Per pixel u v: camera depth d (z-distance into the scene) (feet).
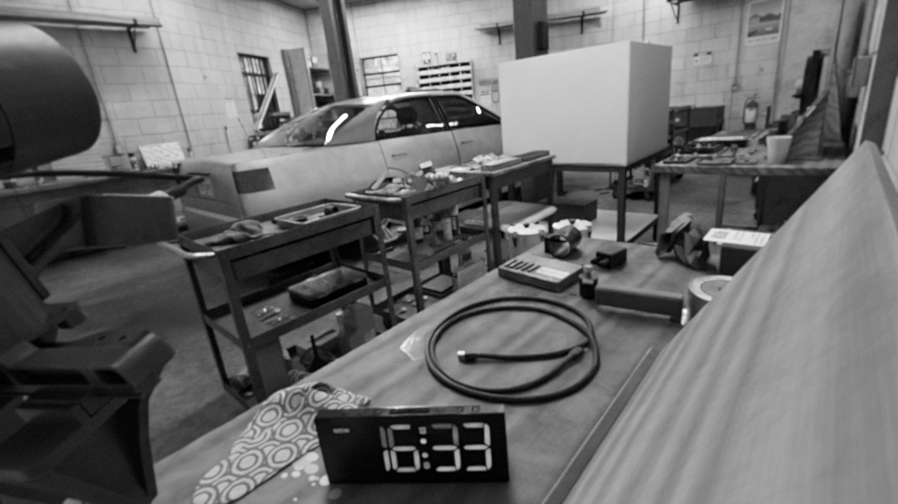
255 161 9.650
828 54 8.410
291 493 1.370
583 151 9.307
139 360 0.482
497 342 2.121
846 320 0.466
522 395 1.720
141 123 16.921
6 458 0.460
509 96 10.133
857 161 1.091
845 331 0.448
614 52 8.299
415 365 1.996
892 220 0.572
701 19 21.161
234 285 4.668
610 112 8.682
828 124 7.095
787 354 0.543
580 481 1.189
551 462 1.389
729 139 7.545
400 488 1.349
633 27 23.278
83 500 0.552
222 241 5.187
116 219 0.667
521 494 1.287
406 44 26.547
